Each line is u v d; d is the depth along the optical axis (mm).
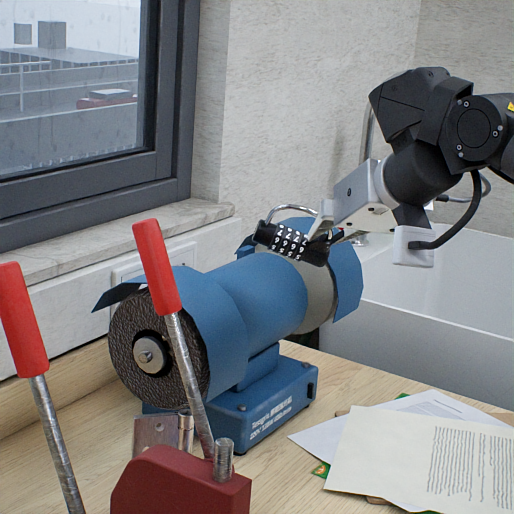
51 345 1148
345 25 1708
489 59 1933
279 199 1644
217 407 1105
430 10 1977
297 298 1177
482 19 1922
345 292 1233
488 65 1937
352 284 1251
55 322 1144
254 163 1540
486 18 1917
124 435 1138
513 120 724
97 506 989
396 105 803
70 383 1194
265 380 1182
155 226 771
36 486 1017
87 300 1188
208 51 1415
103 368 1248
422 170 795
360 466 1095
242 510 763
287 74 1566
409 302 1931
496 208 2001
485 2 1910
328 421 1201
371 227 921
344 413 1226
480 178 819
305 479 1071
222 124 1432
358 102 1833
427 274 1996
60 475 657
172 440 974
